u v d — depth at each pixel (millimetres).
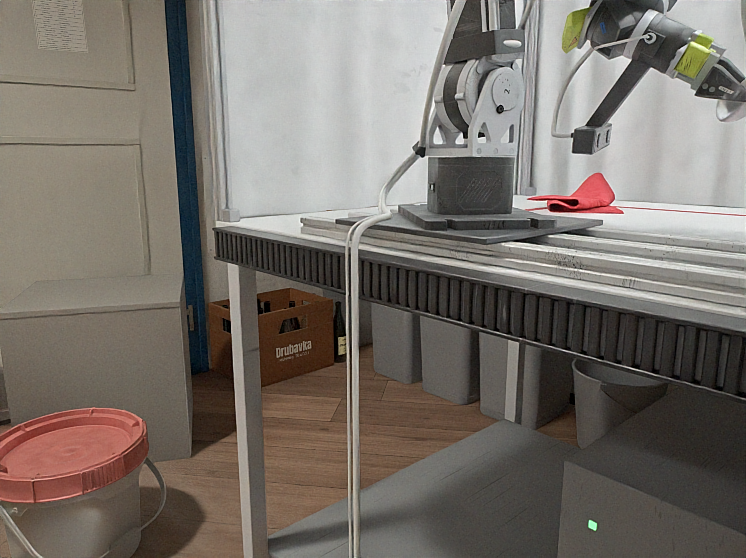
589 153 713
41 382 1564
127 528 1271
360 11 989
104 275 2067
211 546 1333
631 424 742
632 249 502
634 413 1628
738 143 1042
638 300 410
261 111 905
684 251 472
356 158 1029
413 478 1189
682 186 1117
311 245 653
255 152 909
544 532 1019
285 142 934
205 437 1843
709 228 768
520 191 1356
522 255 495
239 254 765
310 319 2341
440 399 2123
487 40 563
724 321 359
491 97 578
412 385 2251
